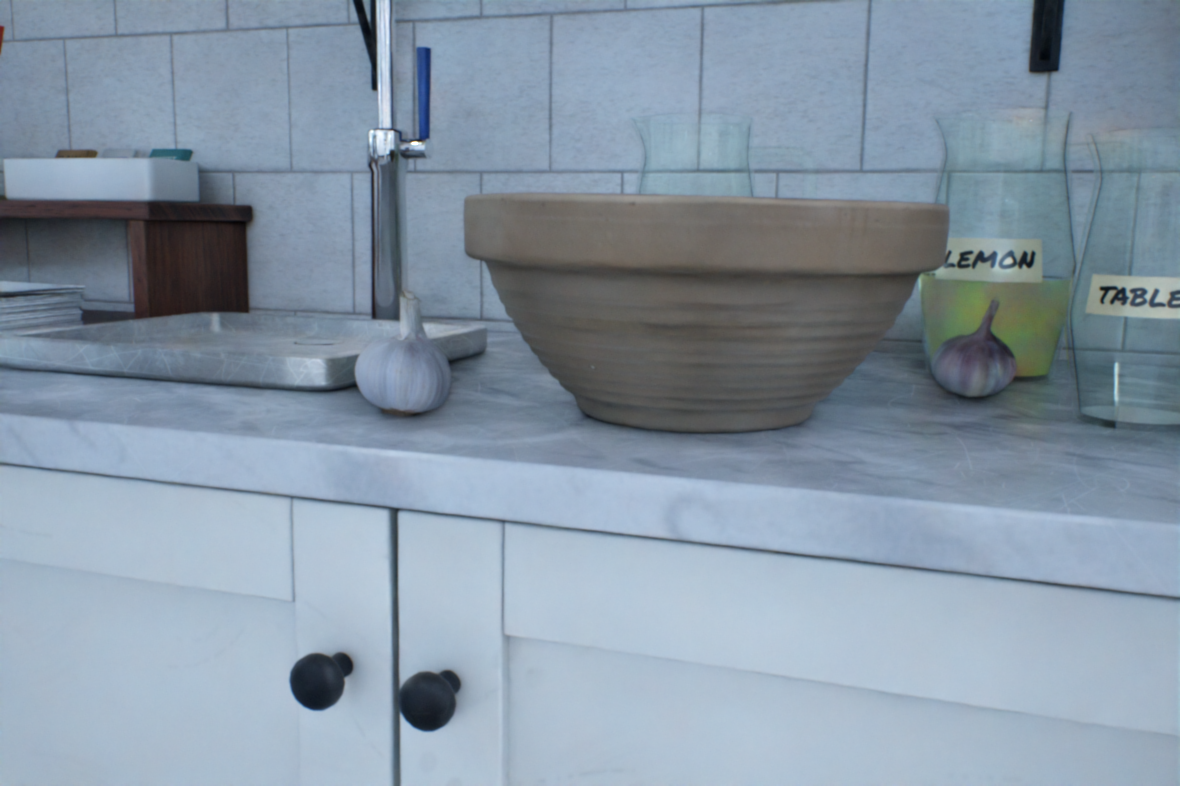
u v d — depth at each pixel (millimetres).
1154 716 446
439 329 944
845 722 501
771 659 498
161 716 639
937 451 554
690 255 506
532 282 567
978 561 448
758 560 493
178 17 1212
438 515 546
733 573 498
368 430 585
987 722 479
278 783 617
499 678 548
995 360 710
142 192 1104
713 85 1025
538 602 534
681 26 1027
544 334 586
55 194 1142
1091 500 458
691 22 1024
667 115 1044
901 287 573
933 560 454
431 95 1123
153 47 1229
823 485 477
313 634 582
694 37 1025
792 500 471
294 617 597
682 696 526
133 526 613
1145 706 447
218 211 1157
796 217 504
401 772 576
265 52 1181
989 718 478
